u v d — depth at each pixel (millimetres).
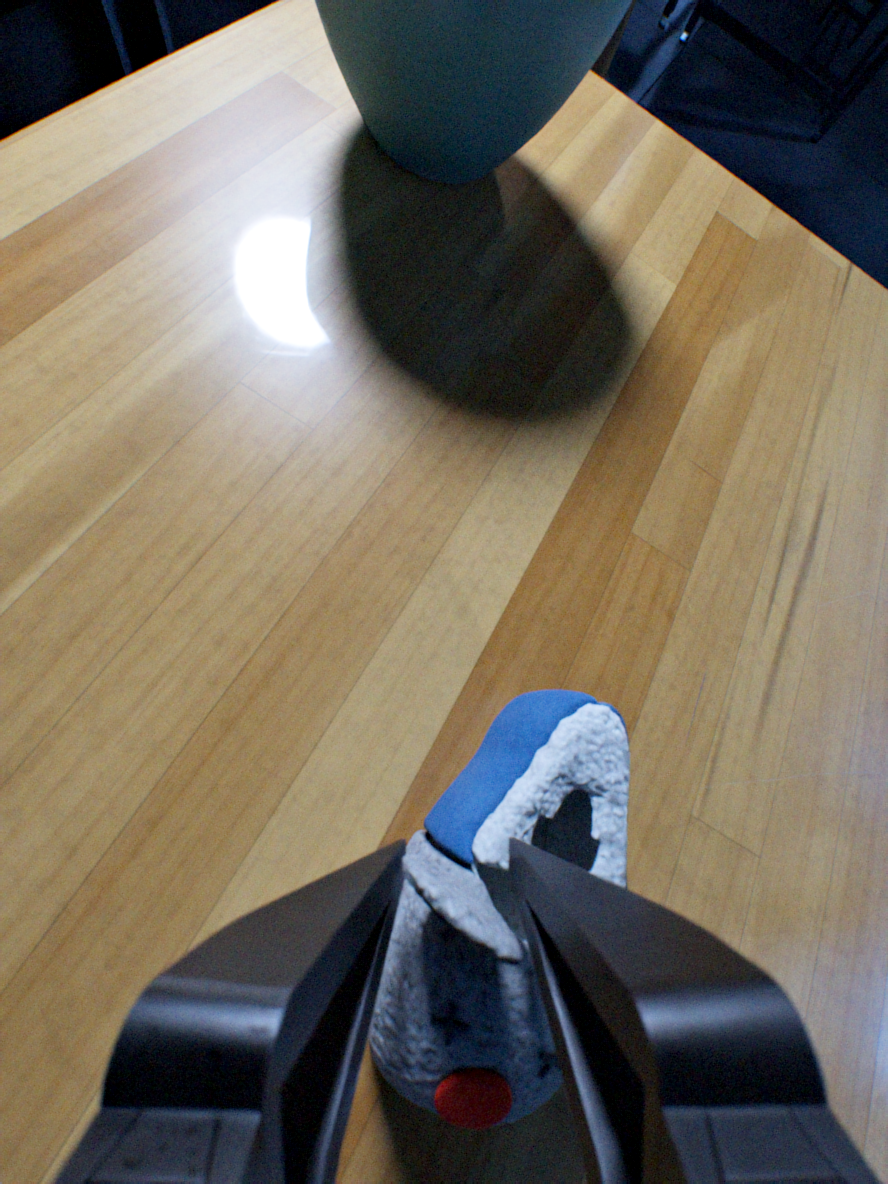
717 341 308
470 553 216
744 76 2134
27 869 145
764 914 202
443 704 193
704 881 199
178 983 56
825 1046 192
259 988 56
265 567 190
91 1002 139
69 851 148
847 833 225
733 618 244
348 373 227
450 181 279
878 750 244
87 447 186
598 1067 76
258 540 193
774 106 2123
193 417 201
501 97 216
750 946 196
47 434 183
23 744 153
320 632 188
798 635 253
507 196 296
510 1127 157
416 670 194
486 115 225
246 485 198
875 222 2045
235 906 156
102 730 160
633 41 1956
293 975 59
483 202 288
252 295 226
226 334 216
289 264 237
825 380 327
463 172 268
